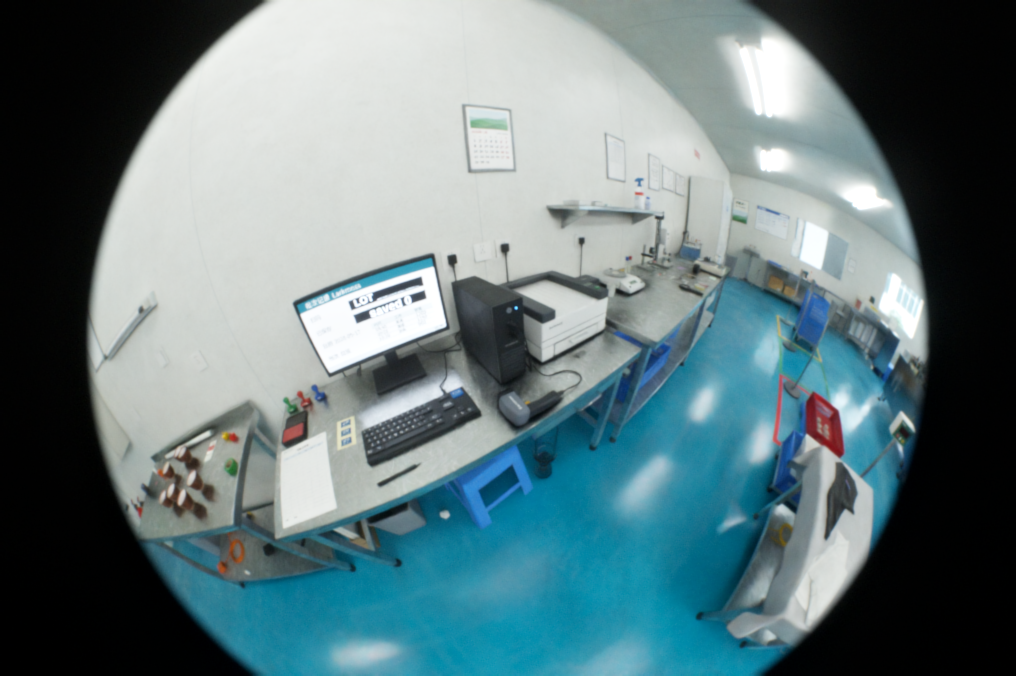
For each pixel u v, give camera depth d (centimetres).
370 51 29.2
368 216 67.6
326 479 45.8
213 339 43.1
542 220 109.6
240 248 41.7
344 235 65.6
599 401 137.2
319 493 41.8
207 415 44.6
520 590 65.6
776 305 274.7
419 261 71.0
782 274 292.7
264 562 38.9
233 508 24.3
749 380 146.4
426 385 78.2
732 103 73.6
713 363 174.5
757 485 73.6
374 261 76.5
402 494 45.4
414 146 63.1
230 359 50.7
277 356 65.2
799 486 36.8
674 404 145.5
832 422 62.0
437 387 77.1
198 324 36.4
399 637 39.0
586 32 52.2
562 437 138.2
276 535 27.2
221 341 46.1
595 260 145.6
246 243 42.7
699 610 32.6
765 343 185.7
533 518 97.1
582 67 69.4
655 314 98.8
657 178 147.4
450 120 63.6
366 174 59.5
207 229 28.5
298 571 44.9
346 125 45.1
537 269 122.2
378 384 77.6
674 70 70.4
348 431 60.7
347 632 32.5
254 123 21.9
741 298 300.0
